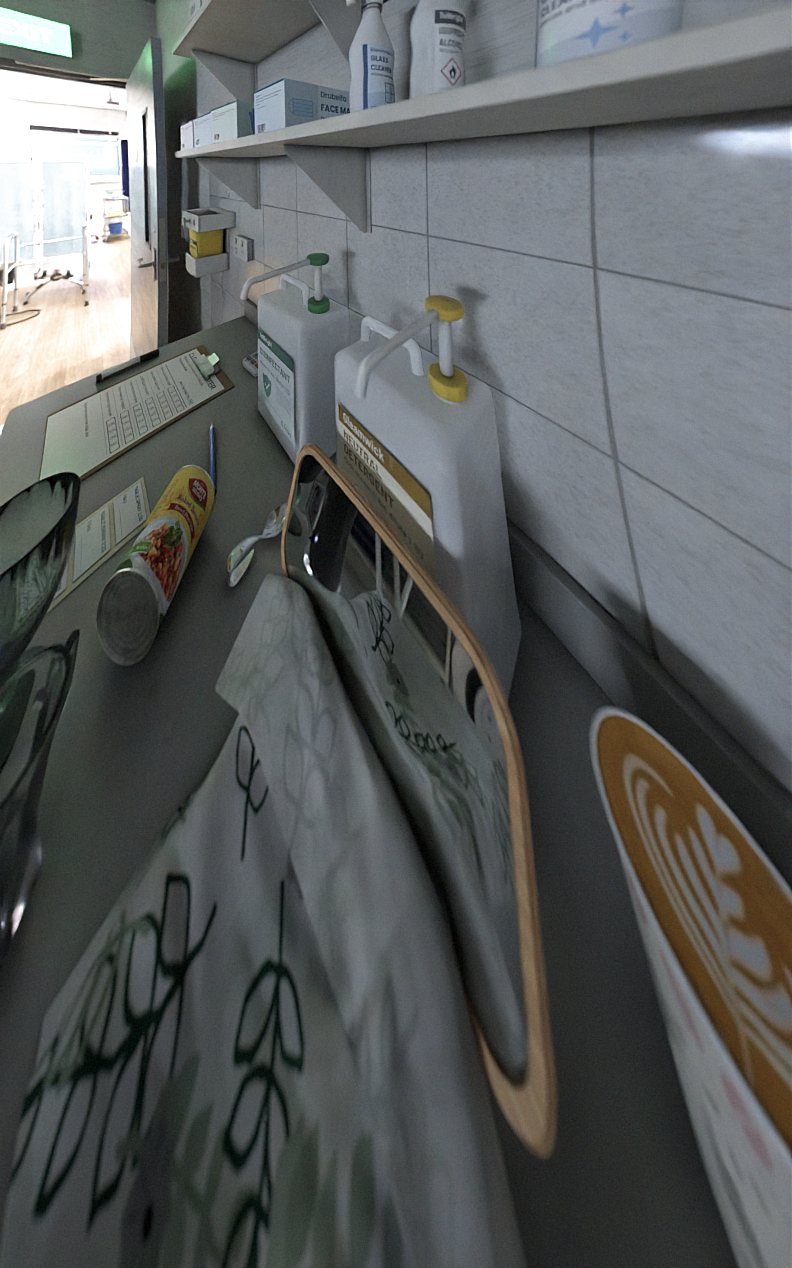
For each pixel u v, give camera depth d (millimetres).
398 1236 224
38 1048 281
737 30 137
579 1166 261
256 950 263
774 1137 218
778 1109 222
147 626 381
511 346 417
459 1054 241
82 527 493
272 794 287
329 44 698
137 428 637
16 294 3222
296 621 342
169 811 322
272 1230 226
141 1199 234
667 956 241
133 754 343
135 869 309
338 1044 244
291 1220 226
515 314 411
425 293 515
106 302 3271
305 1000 253
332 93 521
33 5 1832
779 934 248
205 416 656
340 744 295
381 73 402
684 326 310
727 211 290
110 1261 228
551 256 379
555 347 381
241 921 267
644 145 321
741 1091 223
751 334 287
